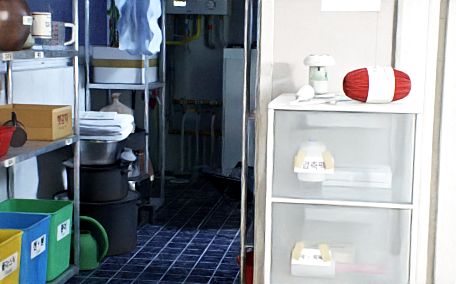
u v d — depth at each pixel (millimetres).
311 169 1744
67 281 3202
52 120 3001
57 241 3084
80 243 3336
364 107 1710
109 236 3535
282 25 2096
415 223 1723
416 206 1718
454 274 2131
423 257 2109
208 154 5791
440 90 2119
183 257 3564
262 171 2148
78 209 3259
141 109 5349
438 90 2119
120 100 4852
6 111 3022
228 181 3981
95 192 3563
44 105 3215
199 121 5772
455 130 2085
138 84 4172
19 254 2730
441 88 2118
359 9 2060
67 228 3180
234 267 3423
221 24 5533
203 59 5712
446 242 2124
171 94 5700
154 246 3743
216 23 5667
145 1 3926
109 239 3537
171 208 4574
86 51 4164
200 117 5767
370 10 2055
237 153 4992
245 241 2517
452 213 2112
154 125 5723
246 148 2478
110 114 3708
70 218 3209
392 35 2056
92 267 3358
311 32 2087
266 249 1781
